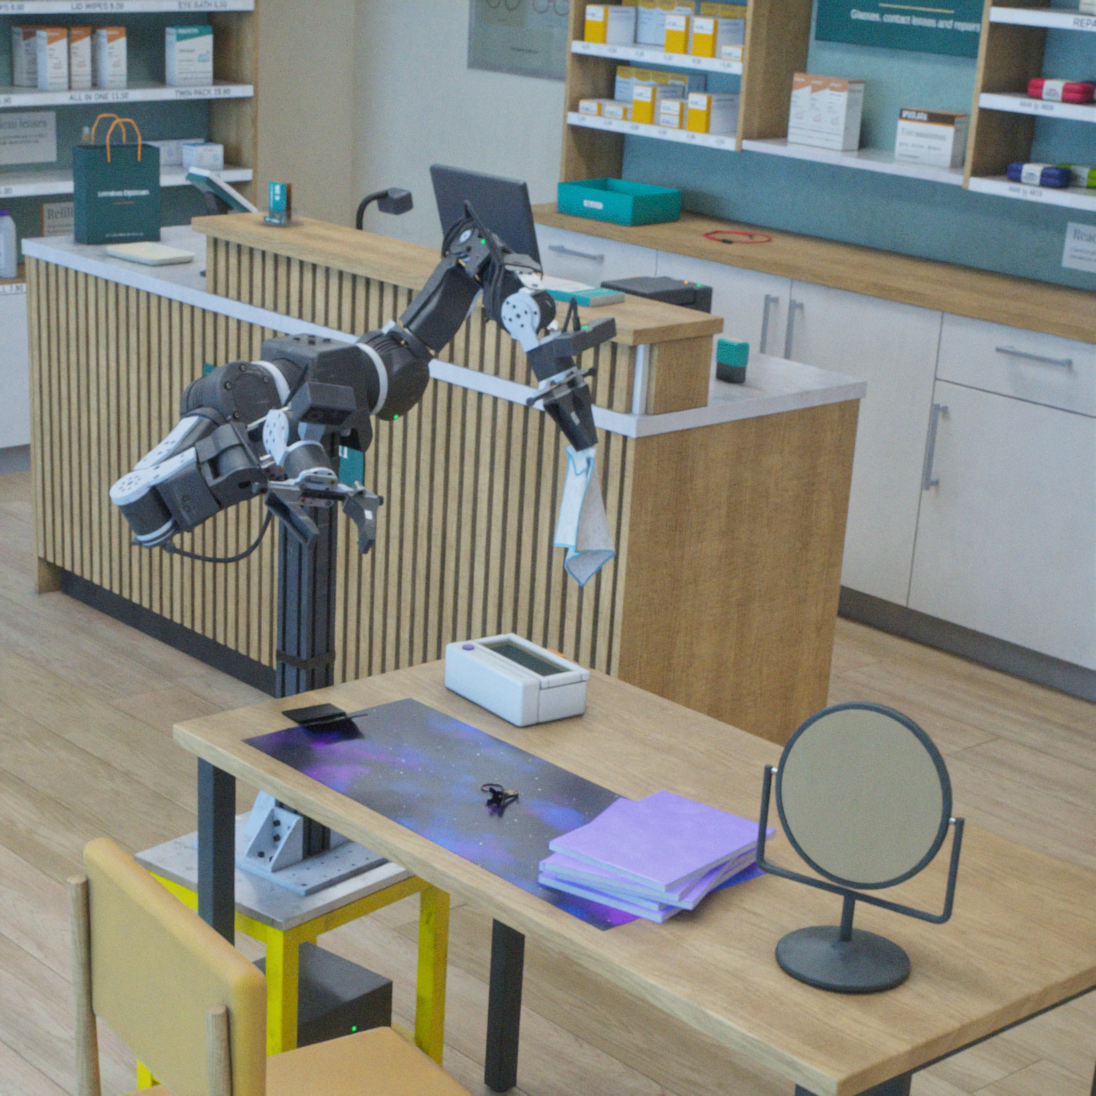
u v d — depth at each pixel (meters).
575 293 4.312
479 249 3.158
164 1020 2.464
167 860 3.380
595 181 6.708
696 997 2.440
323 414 2.805
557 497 4.394
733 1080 3.799
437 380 4.617
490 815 2.874
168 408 5.384
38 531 5.989
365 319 4.742
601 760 3.064
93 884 2.576
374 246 4.823
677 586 4.398
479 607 4.648
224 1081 2.328
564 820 2.868
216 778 3.118
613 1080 3.783
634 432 4.183
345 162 7.953
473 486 4.584
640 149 6.865
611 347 4.195
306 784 2.946
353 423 3.157
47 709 5.271
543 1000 4.036
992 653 5.811
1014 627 5.662
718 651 4.538
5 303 6.912
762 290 6.064
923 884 2.733
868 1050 2.346
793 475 4.518
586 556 3.184
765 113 6.264
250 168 7.397
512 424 4.473
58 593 6.072
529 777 2.996
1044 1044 3.958
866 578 5.998
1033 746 5.300
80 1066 2.671
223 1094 2.333
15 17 6.962
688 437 4.285
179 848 3.422
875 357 5.819
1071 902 2.702
